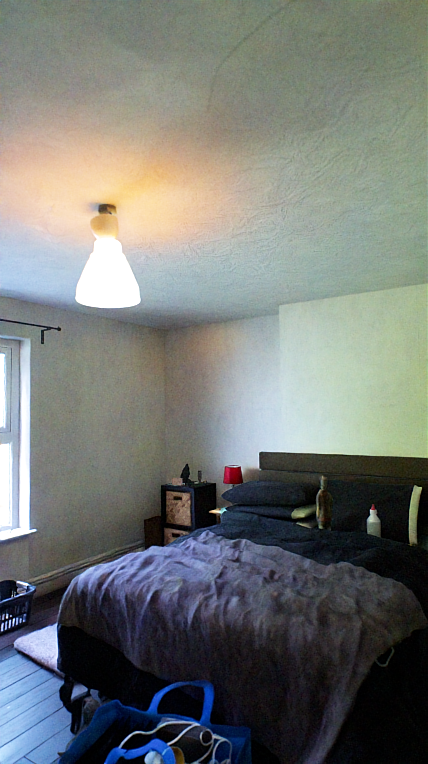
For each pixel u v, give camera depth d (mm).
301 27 1179
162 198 2115
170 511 4811
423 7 1126
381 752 1578
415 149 1746
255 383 4846
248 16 1143
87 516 4461
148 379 5267
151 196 2093
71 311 4412
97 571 2595
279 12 1133
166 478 5430
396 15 1147
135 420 5063
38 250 2765
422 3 1115
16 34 1187
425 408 3615
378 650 1770
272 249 2813
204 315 4735
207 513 4825
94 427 4582
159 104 1466
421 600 2385
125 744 1798
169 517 4815
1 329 3813
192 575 2470
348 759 1584
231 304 4261
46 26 1163
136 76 1342
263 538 3129
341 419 3968
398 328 3746
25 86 1376
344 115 1536
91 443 4542
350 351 3948
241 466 4898
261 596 2110
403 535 3187
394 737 1604
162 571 2546
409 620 2122
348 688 1680
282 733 1825
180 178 1935
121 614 2330
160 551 2849
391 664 1828
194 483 4973
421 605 2365
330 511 3406
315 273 3326
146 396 5227
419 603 2255
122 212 2256
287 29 1184
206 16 1141
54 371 4223
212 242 2679
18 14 1127
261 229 2497
